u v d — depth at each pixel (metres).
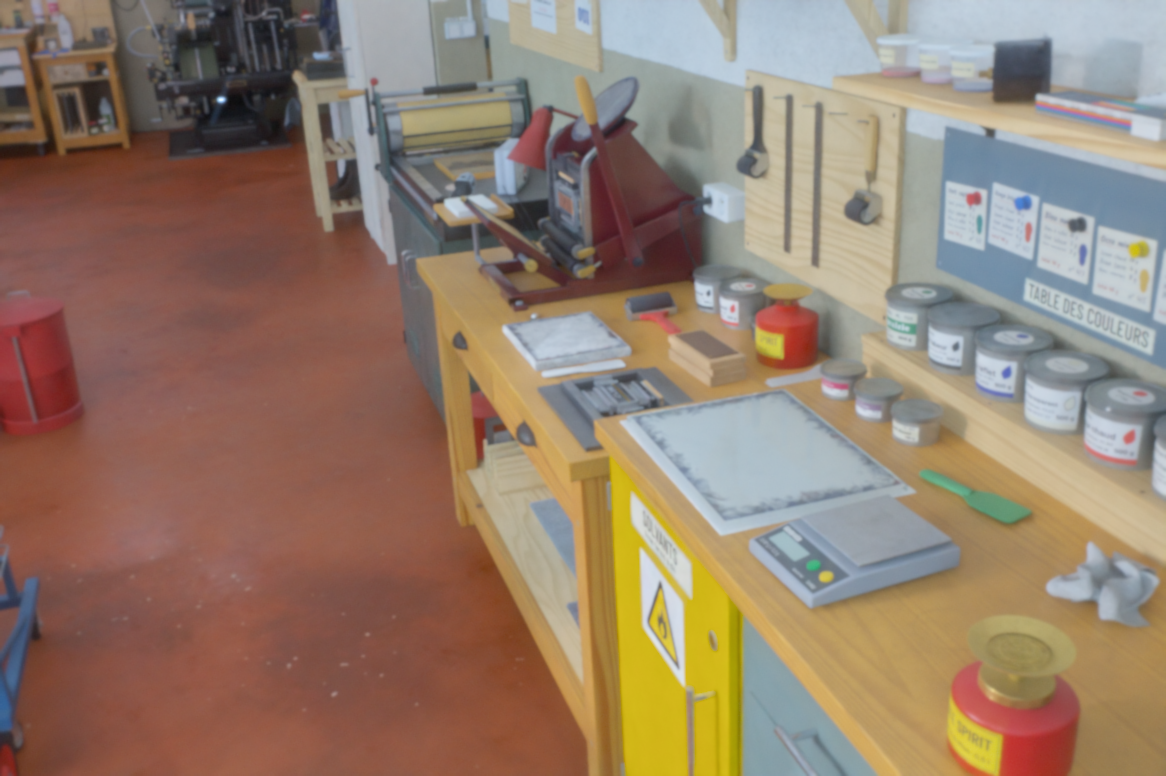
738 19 2.513
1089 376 1.542
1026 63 1.446
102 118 9.784
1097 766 1.085
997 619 1.108
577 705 2.366
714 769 1.661
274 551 3.330
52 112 9.429
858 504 1.492
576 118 3.042
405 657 2.821
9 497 3.740
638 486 1.712
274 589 3.140
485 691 2.682
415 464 3.811
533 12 3.928
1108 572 1.369
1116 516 1.453
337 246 6.410
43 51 9.258
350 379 4.546
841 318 2.304
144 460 3.949
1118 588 1.326
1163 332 1.498
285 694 2.709
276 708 2.663
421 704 2.649
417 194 3.699
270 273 5.984
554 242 2.957
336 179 8.070
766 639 1.345
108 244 6.723
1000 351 1.649
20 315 4.086
